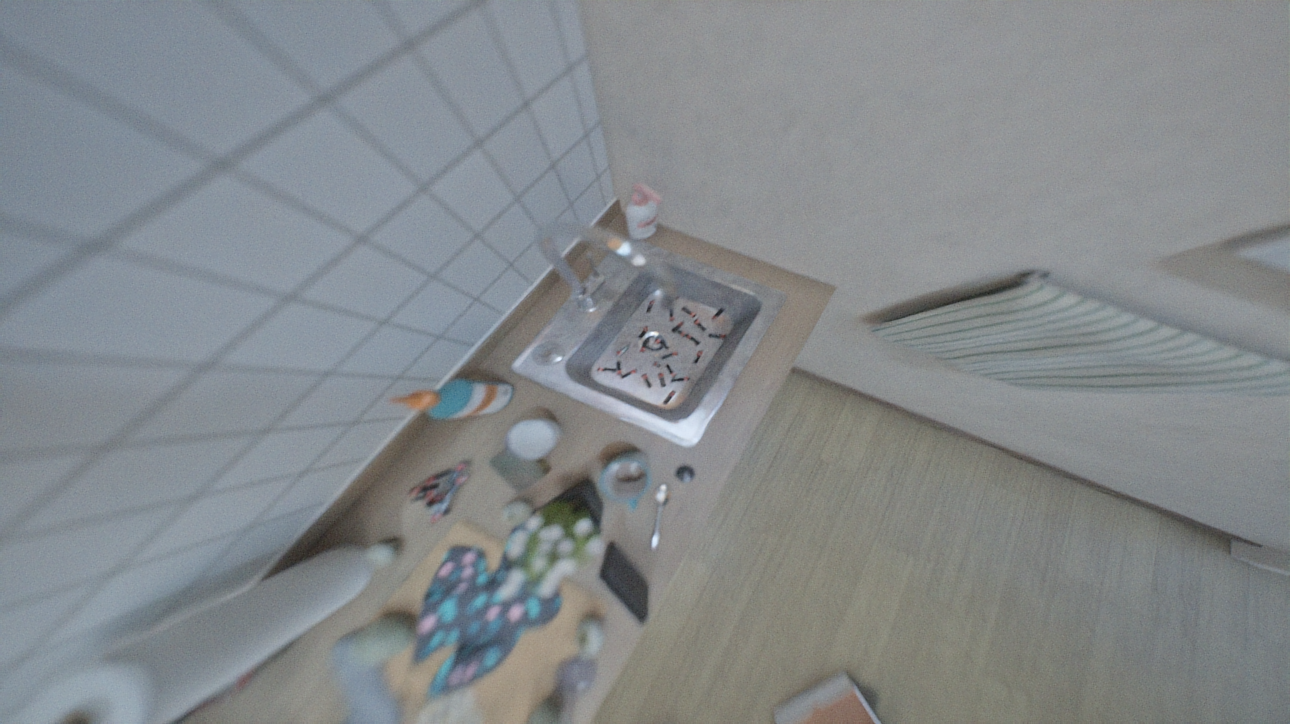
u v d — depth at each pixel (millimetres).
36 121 149
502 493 537
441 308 443
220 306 244
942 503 1339
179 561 338
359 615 479
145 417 245
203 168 198
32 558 238
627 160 563
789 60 321
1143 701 1136
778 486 1350
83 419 218
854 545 1282
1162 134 266
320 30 205
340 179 260
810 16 283
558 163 469
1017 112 289
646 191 561
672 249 705
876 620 1201
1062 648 1182
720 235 674
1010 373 654
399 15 232
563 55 368
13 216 158
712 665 1149
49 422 206
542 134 411
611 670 463
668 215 679
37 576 247
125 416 235
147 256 200
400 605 481
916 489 1355
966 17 247
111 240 186
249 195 222
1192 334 396
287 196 239
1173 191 299
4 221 157
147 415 245
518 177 420
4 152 147
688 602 1210
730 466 558
